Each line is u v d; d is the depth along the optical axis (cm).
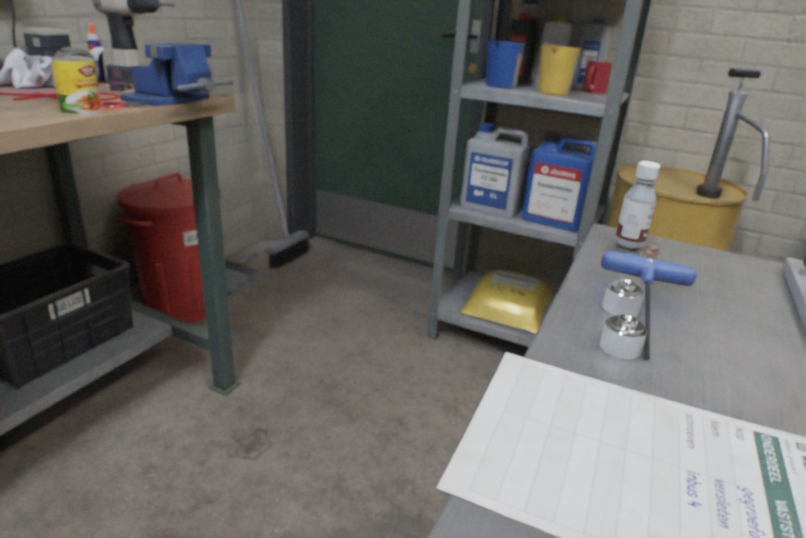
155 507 128.8
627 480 30.3
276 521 127.7
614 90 146.4
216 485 136.1
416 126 238.7
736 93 143.4
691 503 29.0
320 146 265.3
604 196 198.1
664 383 39.1
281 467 143.1
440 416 165.5
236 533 124.0
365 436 155.7
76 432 149.0
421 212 253.4
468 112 225.9
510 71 165.9
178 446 147.2
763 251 181.2
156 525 124.3
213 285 152.6
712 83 170.4
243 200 259.7
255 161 260.6
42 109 106.5
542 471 30.6
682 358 42.2
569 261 213.6
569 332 44.8
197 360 183.3
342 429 157.7
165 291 193.9
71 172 170.5
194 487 135.1
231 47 228.5
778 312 50.4
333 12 236.5
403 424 161.3
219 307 156.5
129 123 110.2
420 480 142.1
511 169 171.4
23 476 133.9
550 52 157.2
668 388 38.6
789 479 31.0
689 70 172.0
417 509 133.6
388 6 224.6
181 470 139.7
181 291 195.6
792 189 170.9
